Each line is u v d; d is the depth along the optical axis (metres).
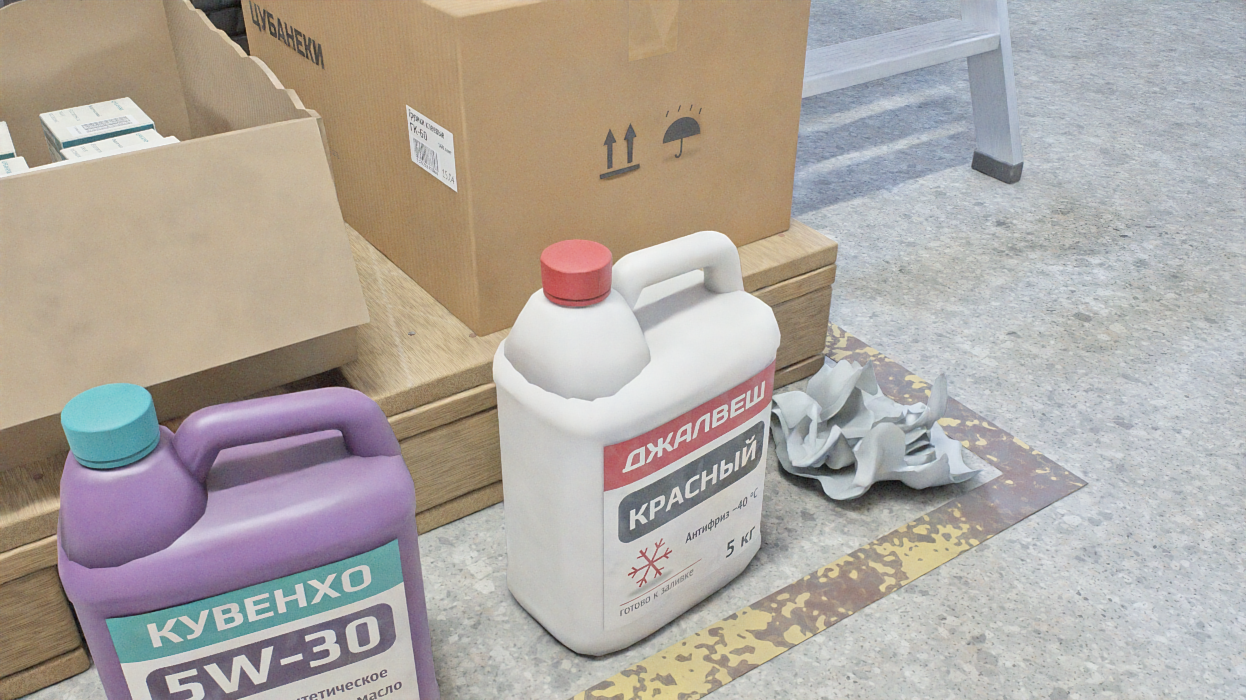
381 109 0.920
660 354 0.727
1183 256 1.341
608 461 0.711
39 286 0.691
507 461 0.777
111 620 0.594
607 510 0.733
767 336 0.771
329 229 0.777
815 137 1.653
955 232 1.392
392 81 0.884
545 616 0.814
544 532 0.770
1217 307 1.239
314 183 0.769
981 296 1.257
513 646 0.820
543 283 0.698
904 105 1.767
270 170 0.753
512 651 0.816
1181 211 1.446
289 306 0.768
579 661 0.809
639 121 0.901
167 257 0.726
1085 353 1.159
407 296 0.962
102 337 0.711
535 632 0.832
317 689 0.673
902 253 1.344
